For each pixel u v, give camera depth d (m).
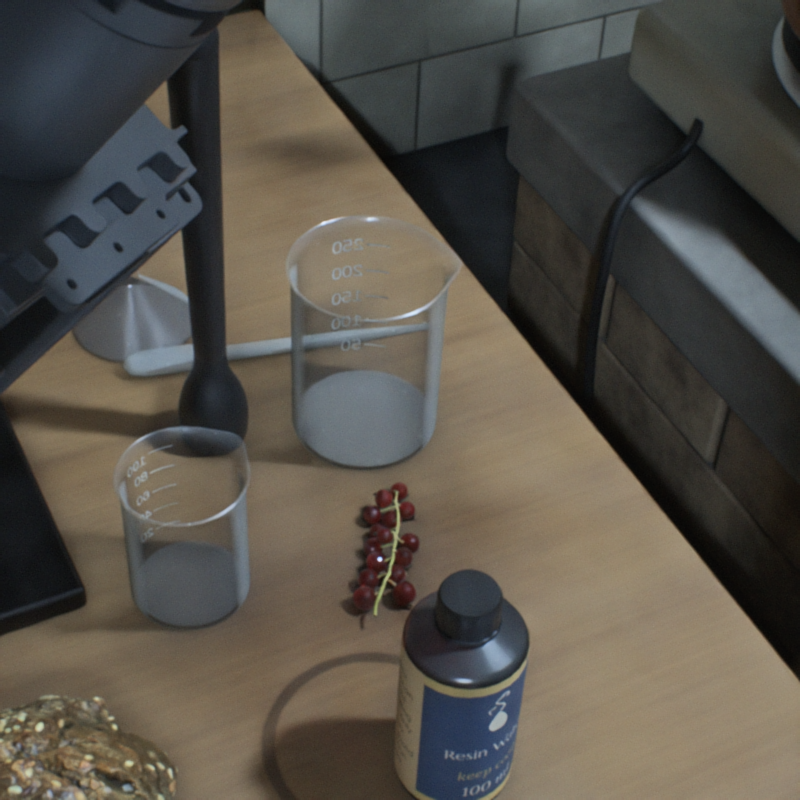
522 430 0.750
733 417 0.813
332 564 0.687
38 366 0.769
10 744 0.569
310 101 0.940
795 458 0.760
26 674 0.640
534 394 0.768
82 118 0.316
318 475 0.724
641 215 0.826
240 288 0.816
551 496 0.720
